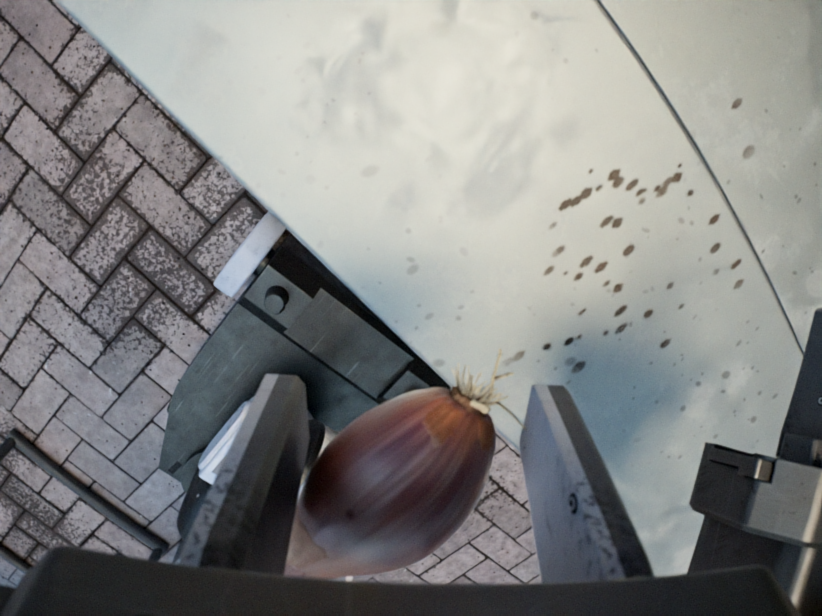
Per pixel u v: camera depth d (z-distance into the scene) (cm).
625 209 27.6
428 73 24.3
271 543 8.6
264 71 23.5
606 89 25.1
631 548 7.2
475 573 159.8
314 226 26.6
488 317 29.4
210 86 23.5
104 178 105.6
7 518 138.7
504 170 26.4
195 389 108.0
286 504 9.9
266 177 25.5
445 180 26.3
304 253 103.7
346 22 23.0
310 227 26.6
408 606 5.3
